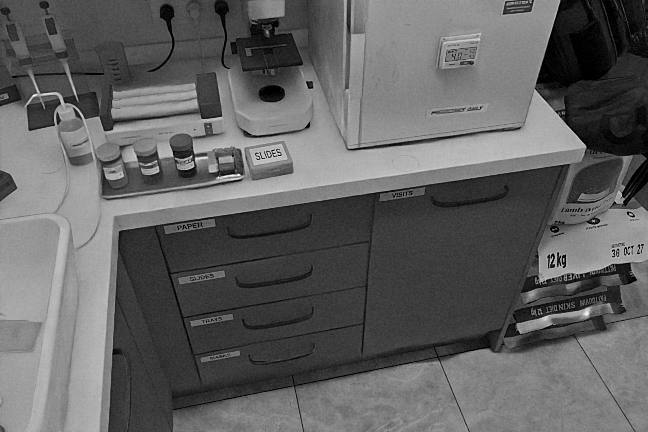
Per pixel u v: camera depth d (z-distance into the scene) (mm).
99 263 1071
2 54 1520
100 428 842
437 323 1750
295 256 1399
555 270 1665
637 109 1290
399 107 1246
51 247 975
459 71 1215
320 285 1498
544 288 1784
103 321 976
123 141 1311
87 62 1569
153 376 1439
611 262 1680
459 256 1542
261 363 1629
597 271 1814
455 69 1210
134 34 1560
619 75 1858
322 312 1582
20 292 984
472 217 1442
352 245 1416
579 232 1656
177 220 1209
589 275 1811
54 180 1244
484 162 1289
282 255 1390
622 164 1549
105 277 1046
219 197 1203
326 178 1248
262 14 1212
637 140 1324
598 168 1507
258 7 1200
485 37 1171
